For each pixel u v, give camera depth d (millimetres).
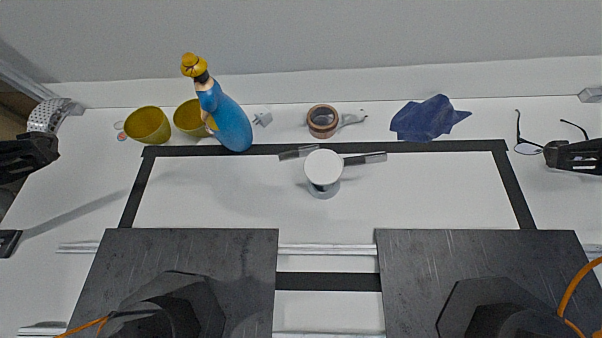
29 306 481
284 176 574
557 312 339
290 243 505
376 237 476
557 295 417
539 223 495
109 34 489
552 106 619
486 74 571
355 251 472
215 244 487
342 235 506
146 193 575
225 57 535
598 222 490
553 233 461
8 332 463
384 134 611
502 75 573
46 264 515
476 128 603
